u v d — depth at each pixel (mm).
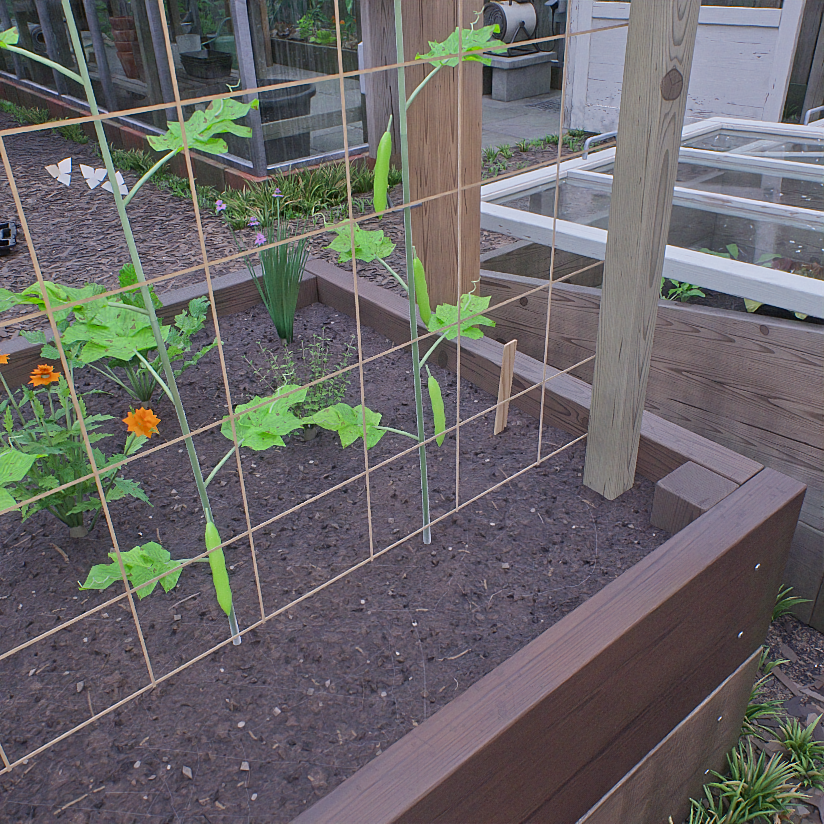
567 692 621
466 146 1233
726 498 788
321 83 5219
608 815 791
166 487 908
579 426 960
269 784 594
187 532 846
